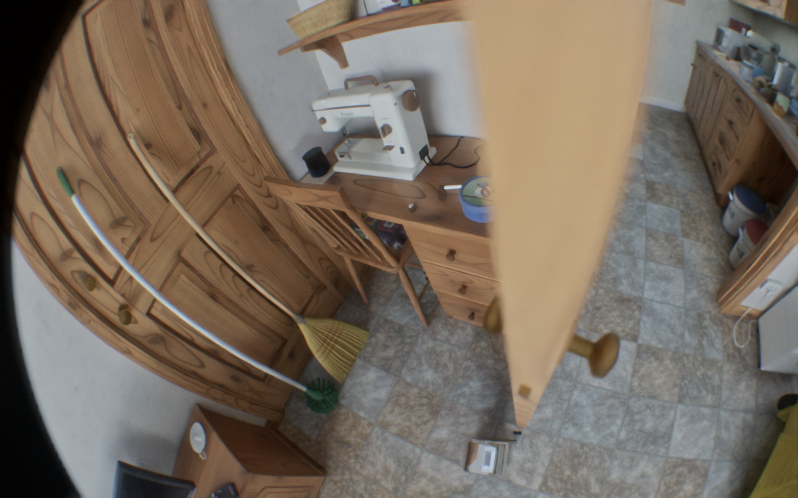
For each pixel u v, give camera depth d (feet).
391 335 4.552
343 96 2.479
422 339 4.469
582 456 3.132
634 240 5.201
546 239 0.283
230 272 2.733
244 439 2.340
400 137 2.611
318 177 3.316
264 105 2.611
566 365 3.977
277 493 2.020
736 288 3.609
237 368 2.902
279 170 3.102
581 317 4.413
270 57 2.389
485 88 0.186
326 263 4.424
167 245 1.830
